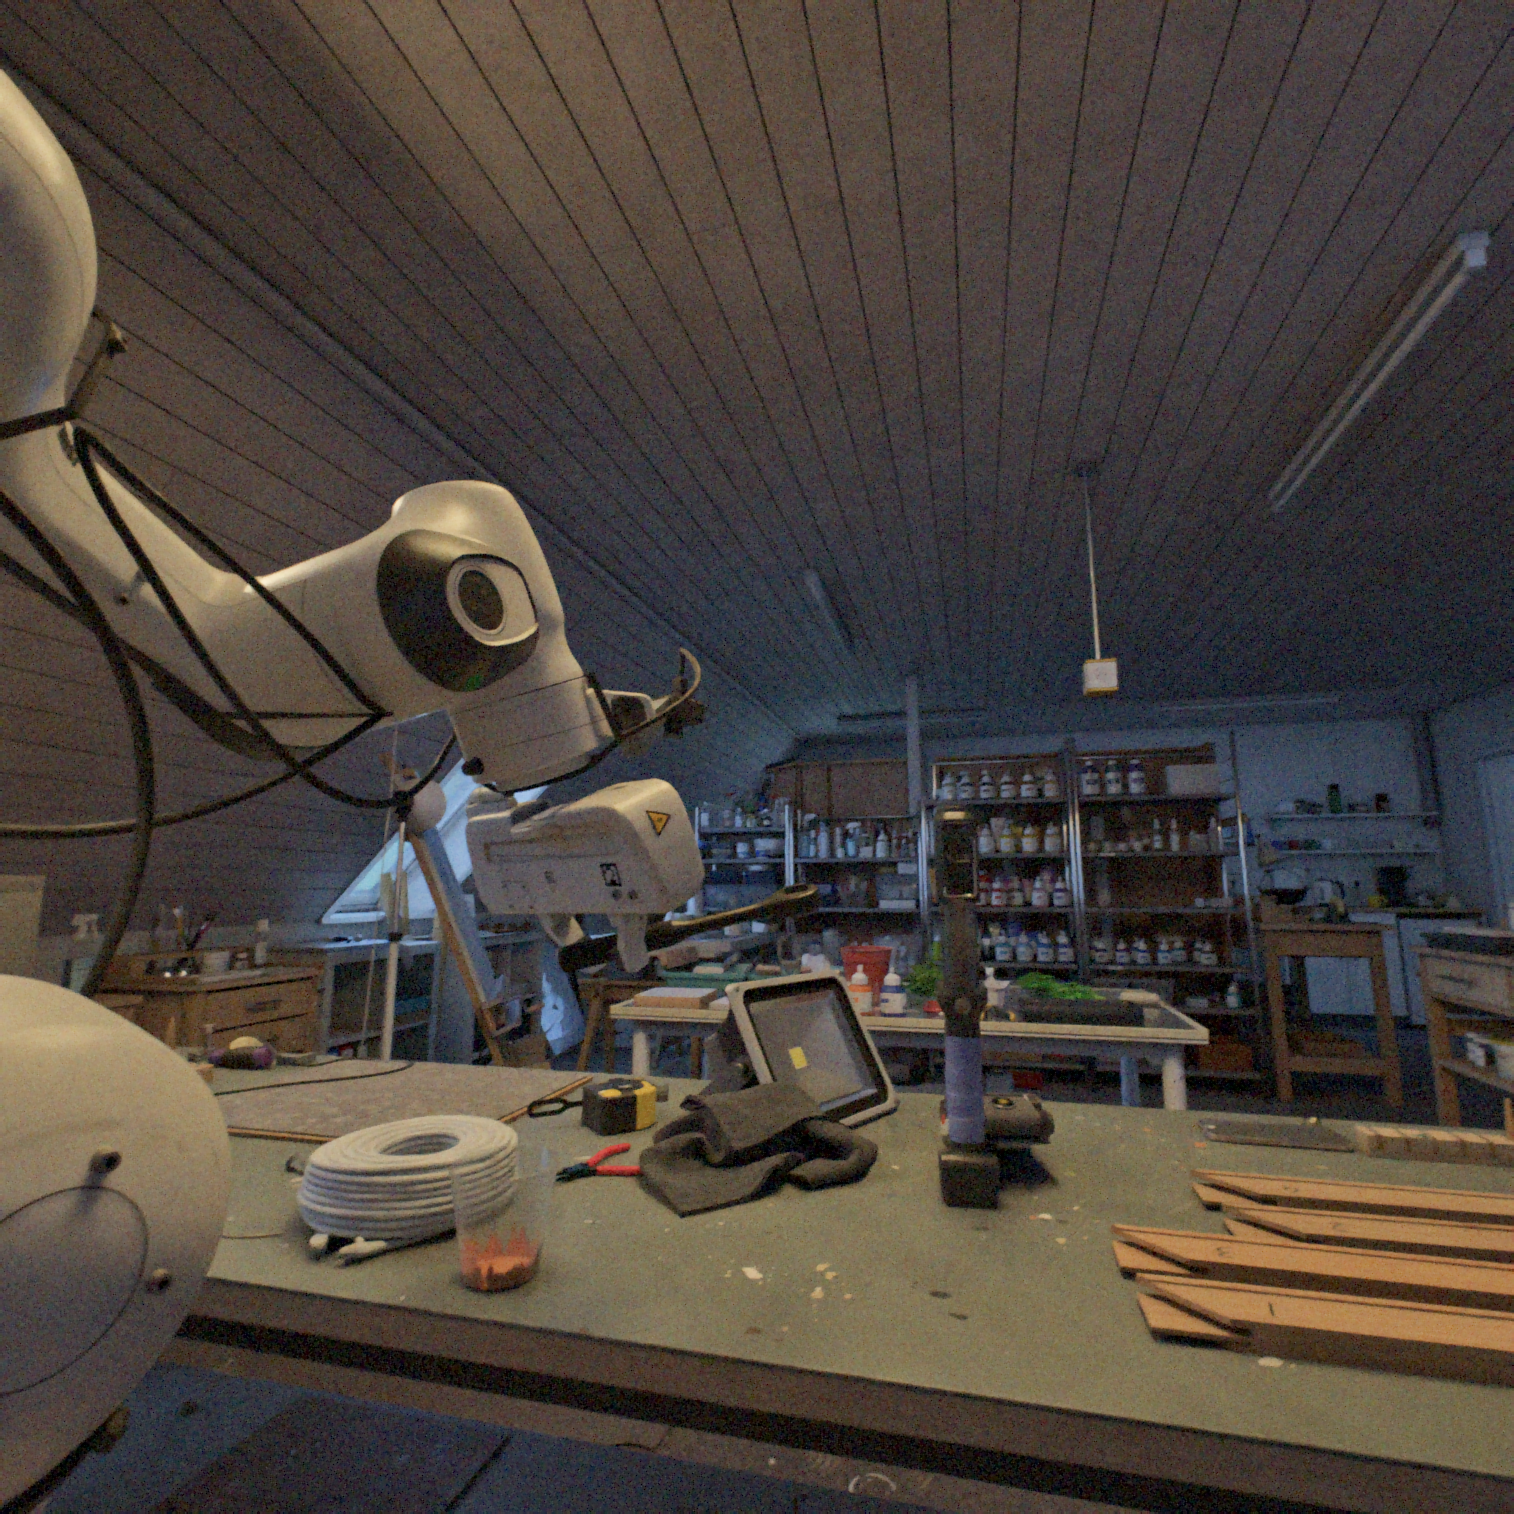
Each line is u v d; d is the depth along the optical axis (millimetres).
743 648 4926
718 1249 616
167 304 1833
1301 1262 555
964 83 1459
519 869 553
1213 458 2741
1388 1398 436
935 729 7483
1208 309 2032
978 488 2945
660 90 1471
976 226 1776
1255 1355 476
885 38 1382
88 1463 928
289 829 3359
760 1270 582
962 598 4073
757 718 6593
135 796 2687
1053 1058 4454
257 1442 955
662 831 478
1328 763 6997
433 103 1496
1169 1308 512
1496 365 2251
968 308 2028
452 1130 735
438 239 1810
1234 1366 465
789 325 2088
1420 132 1555
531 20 1352
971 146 1583
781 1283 563
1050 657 5128
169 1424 995
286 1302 556
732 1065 902
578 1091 1090
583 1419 1637
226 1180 199
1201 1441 412
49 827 264
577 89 1469
